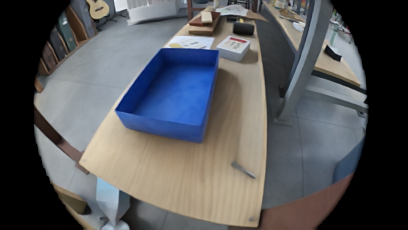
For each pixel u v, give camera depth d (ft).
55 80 2.848
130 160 0.859
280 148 1.511
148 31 4.101
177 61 1.517
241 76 1.376
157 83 1.327
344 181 0.188
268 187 1.239
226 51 1.526
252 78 1.355
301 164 1.346
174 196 0.718
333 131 1.563
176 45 1.812
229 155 0.875
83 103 2.115
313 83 2.263
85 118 1.888
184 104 1.145
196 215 0.645
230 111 1.101
